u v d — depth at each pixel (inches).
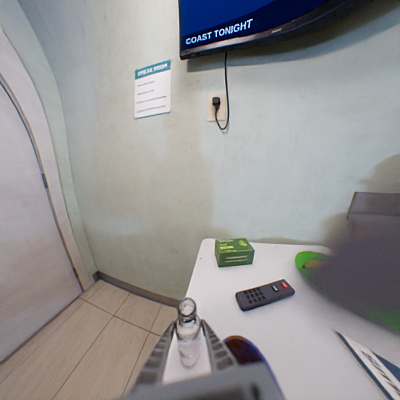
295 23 10.37
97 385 17.02
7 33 18.98
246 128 16.60
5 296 18.99
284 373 5.46
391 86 11.75
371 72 11.78
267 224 18.95
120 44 17.49
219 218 20.65
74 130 24.40
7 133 18.01
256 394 2.02
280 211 18.02
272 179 17.32
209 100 16.64
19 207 19.15
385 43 11.34
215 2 11.38
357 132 13.05
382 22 11.19
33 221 20.74
